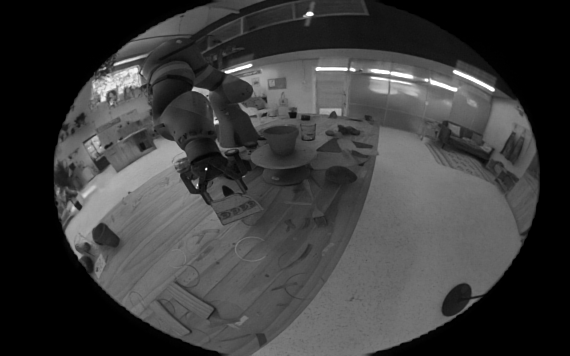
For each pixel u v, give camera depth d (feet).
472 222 2.683
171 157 7.976
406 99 9.435
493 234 1.779
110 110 6.485
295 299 0.594
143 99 10.076
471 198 3.635
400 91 12.178
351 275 2.355
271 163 1.342
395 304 1.386
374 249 2.873
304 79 11.469
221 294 0.583
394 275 2.126
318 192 1.479
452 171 5.442
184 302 0.420
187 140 0.827
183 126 0.792
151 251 0.778
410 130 11.604
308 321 1.357
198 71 1.078
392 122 11.721
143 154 9.069
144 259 0.674
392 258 2.552
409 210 3.780
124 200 1.331
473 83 3.247
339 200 1.369
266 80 12.929
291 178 1.579
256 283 0.701
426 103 8.001
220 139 2.437
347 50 5.944
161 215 1.182
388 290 1.802
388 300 1.550
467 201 3.561
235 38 6.238
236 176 0.958
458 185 4.461
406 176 5.279
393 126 12.330
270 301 0.575
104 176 6.758
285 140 1.286
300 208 1.308
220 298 0.550
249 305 0.531
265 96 14.672
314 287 0.675
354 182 1.588
